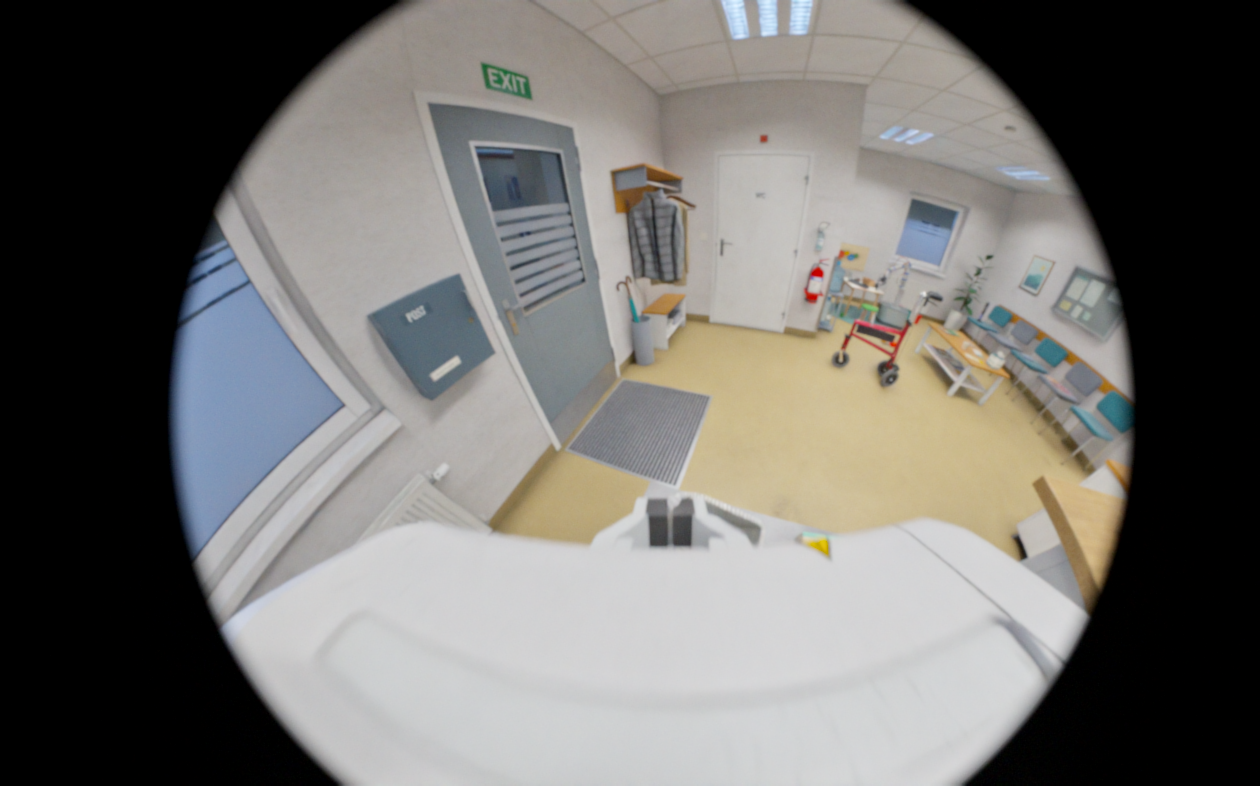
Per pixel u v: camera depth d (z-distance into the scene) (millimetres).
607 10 515
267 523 334
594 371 1960
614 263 1836
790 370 2250
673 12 552
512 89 611
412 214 563
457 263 793
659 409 1975
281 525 340
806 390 2009
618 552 61
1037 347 1355
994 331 2019
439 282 676
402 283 626
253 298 255
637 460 1623
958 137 954
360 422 659
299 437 453
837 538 57
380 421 681
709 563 54
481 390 1076
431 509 832
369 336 572
